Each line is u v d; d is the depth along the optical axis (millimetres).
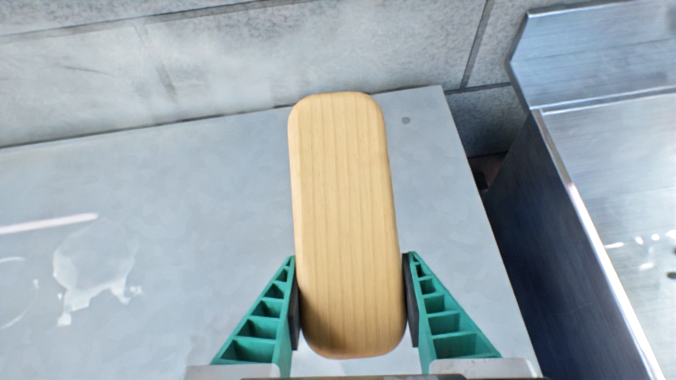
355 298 158
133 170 590
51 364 484
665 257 822
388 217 165
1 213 568
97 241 546
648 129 685
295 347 153
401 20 570
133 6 497
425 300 149
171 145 606
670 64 638
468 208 549
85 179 586
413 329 148
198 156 596
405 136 599
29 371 481
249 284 516
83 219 560
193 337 491
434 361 121
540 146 602
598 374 549
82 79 574
